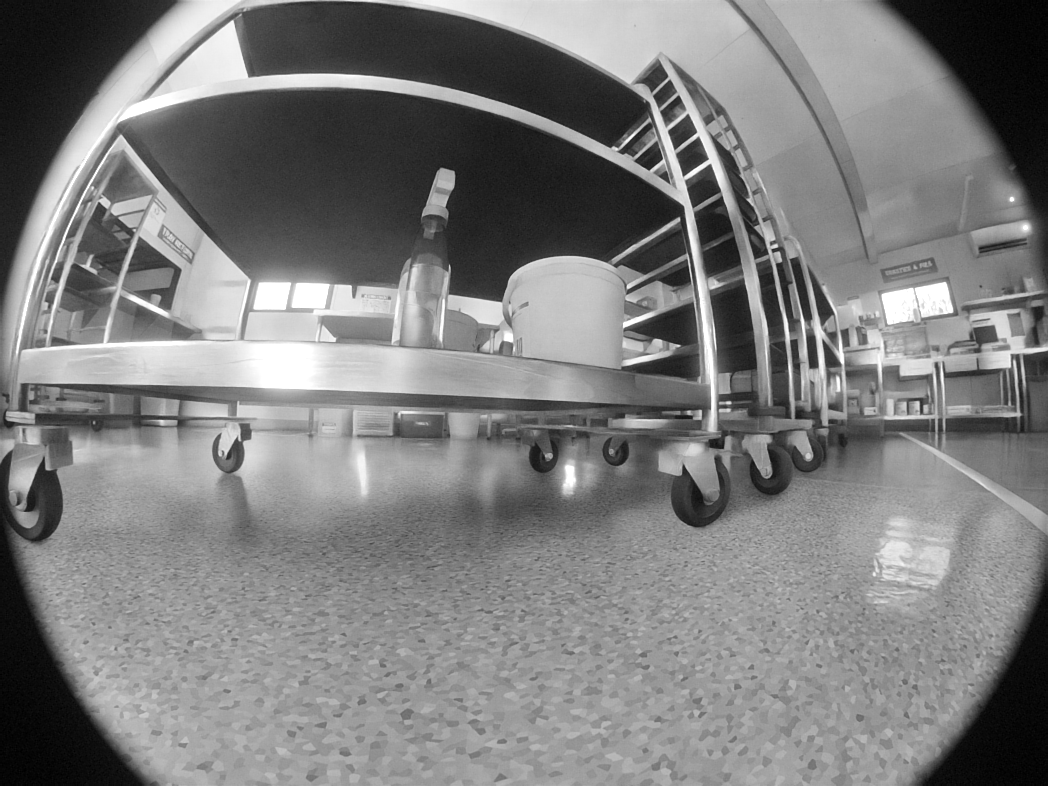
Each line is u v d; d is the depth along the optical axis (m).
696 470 0.322
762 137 1.346
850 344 1.754
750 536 0.282
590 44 0.945
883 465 0.511
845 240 2.116
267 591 0.144
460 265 0.578
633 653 0.134
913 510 0.197
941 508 0.159
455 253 0.528
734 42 0.645
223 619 0.096
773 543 0.250
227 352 0.124
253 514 0.276
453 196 0.359
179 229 1.093
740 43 0.633
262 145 0.172
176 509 0.204
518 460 1.038
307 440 1.324
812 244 2.484
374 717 0.076
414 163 0.281
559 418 2.311
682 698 0.091
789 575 0.179
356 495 0.455
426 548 0.285
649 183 0.306
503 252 0.532
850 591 0.123
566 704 0.099
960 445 0.512
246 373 0.132
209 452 0.611
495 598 0.202
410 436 1.905
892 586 0.100
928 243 1.226
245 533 0.220
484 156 0.283
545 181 0.333
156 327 1.133
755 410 0.448
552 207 0.392
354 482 0.548
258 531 0.236
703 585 0.200
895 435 1.544
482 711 0.093
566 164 0.298
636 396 0.265
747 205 0.631
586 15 0.726
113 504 0.128
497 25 0.212
